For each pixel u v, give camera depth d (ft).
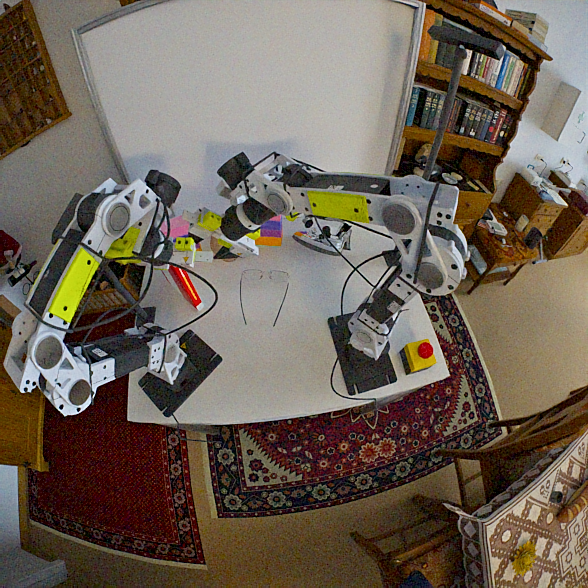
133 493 3.091
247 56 1.393
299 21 1.171
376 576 2.206
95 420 3.826
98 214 0.788
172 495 3.184
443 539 1.671
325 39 1.311
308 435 3.913
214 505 3.151
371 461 3.574
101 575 1.810
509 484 1.813
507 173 4.613
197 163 2.156
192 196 2.461
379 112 1.899
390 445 3.706
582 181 4.510
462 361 4.479
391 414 4.032
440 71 2.054
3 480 2.033
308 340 2.099
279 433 3.943
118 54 1.086
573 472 1.073
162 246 1.309
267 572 2.398
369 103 1.823
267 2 1.012
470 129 2.816
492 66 1.818
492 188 3.636
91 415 3.873
